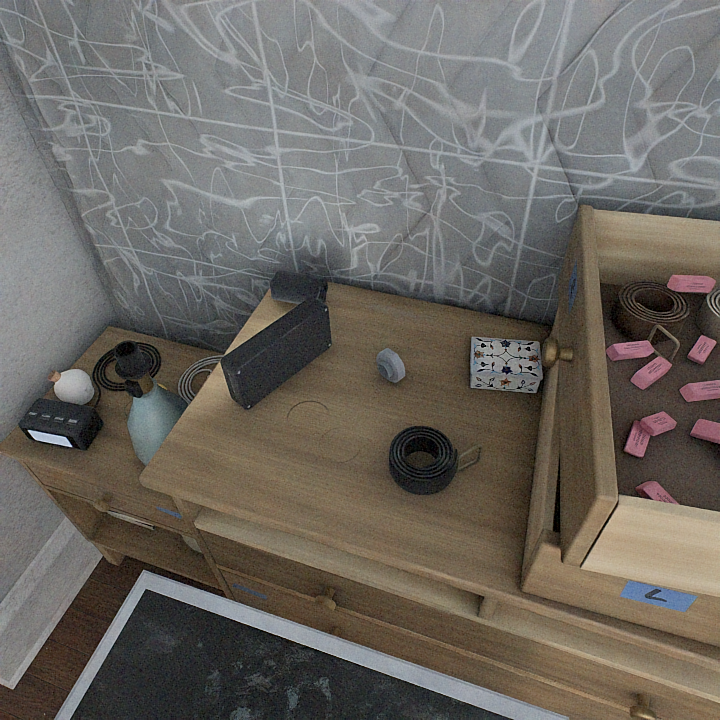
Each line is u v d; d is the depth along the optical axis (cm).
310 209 97.8
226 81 86.6
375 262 101.7
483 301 99.4
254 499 73.0
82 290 133.4
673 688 72.4
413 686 68.2
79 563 151.2
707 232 71.2
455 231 91.0
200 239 113.1
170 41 84.4
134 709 67.5
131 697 68.4
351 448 77.9
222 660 70.9
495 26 69.3
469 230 90.1
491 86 73.9
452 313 95.8
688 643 59.8
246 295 120.4
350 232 98.7
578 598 60.8
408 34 73.1
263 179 96.3
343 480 74.5
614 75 68.2
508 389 83.5
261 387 82.3
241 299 122.0
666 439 61.4
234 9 78.7
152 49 87.0
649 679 72.6
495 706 66.6
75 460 111.5
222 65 84.9
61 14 87.6
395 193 90.0
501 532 68.9
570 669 79.1
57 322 128.3
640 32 64.3
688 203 76.0
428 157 83.9
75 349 135.4
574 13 65.2
